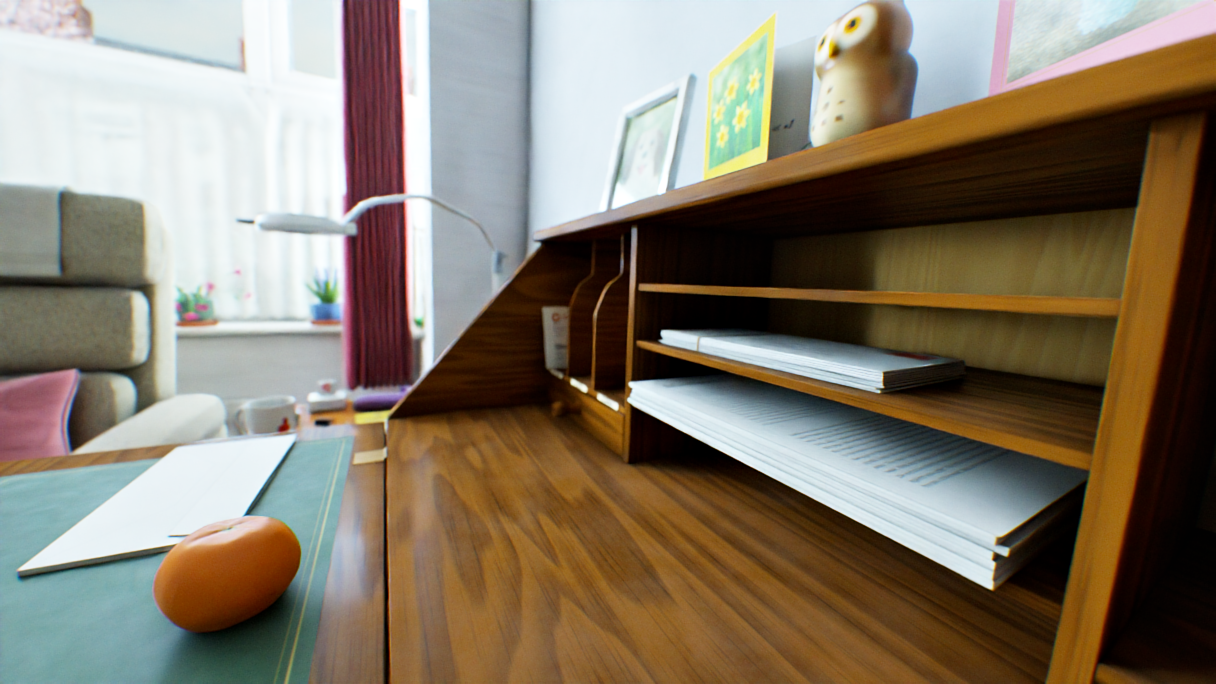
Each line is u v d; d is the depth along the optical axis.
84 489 0.366
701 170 0.689
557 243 0.669
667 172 0.545
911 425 0.318
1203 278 0.159
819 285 0.475
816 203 0.301
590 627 0.241
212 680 0.199
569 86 1.155
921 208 0.303
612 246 0.620
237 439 0.493
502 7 1.404
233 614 0.220
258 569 0.227
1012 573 0.184
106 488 0.370
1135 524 0.154
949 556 0.188
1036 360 0.315
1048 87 0.148
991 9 0.353
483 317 0.628
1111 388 0.150
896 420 0.329
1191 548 0.228
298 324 1.769
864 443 0.276
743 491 0.411
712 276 0.489
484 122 1.424
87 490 0.365
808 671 0.217
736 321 0.516
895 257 0.402
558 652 0.224
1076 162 0.187
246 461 0.423
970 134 0.169
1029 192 0.244
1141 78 0.129
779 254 0.522
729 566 0.299
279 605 0.247
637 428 0.465
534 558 0.300
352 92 1.588
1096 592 0.154
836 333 0.458
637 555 0.308
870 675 0.215
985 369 0.339
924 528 0.198
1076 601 0.159
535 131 1.419
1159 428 0.152
